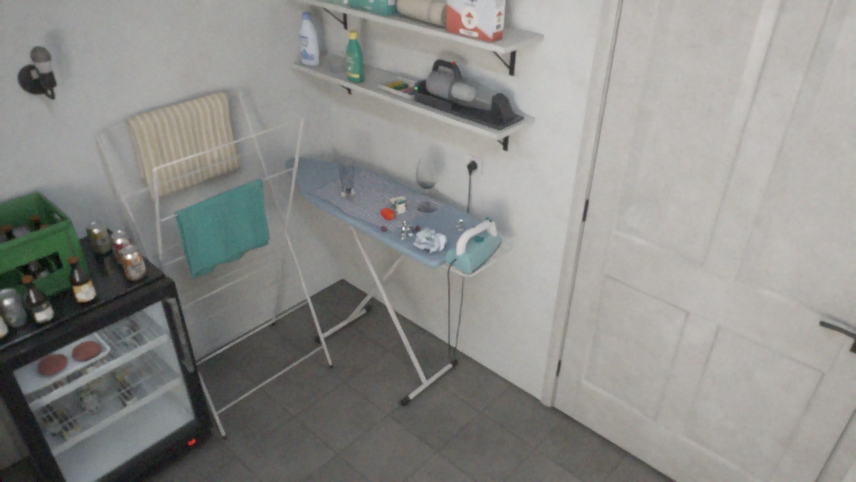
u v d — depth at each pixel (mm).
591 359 2638
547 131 2310
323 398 2943
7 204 2181
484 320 2994
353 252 3540
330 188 2815
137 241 2656
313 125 3126
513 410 2894
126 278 2234
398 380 3045
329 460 2653
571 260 2464
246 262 3142
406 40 2608
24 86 2107
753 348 2108
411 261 3202
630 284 2335
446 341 3274
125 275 2249
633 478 2595
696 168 1987
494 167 2559
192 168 2596
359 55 2564
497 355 3034
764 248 1942
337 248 3604
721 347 2189
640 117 2055
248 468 2615
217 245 2425
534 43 2198
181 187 2598
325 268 3594
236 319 3238
